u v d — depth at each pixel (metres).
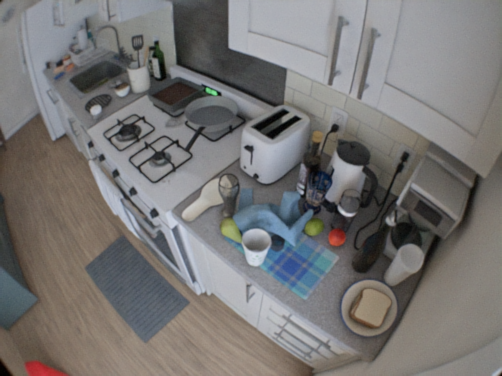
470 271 0.432
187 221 0.968
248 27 0.699
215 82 1.388
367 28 0.490
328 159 1.194
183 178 1.107
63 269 1.670
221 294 1.455
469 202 0.710
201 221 0.970
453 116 0.469
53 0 1.582
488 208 0.502
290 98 1.178
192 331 1.508
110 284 1.650
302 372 1.345
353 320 0.732
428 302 0.586
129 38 1.765
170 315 1.559
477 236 0.498
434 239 0.927
